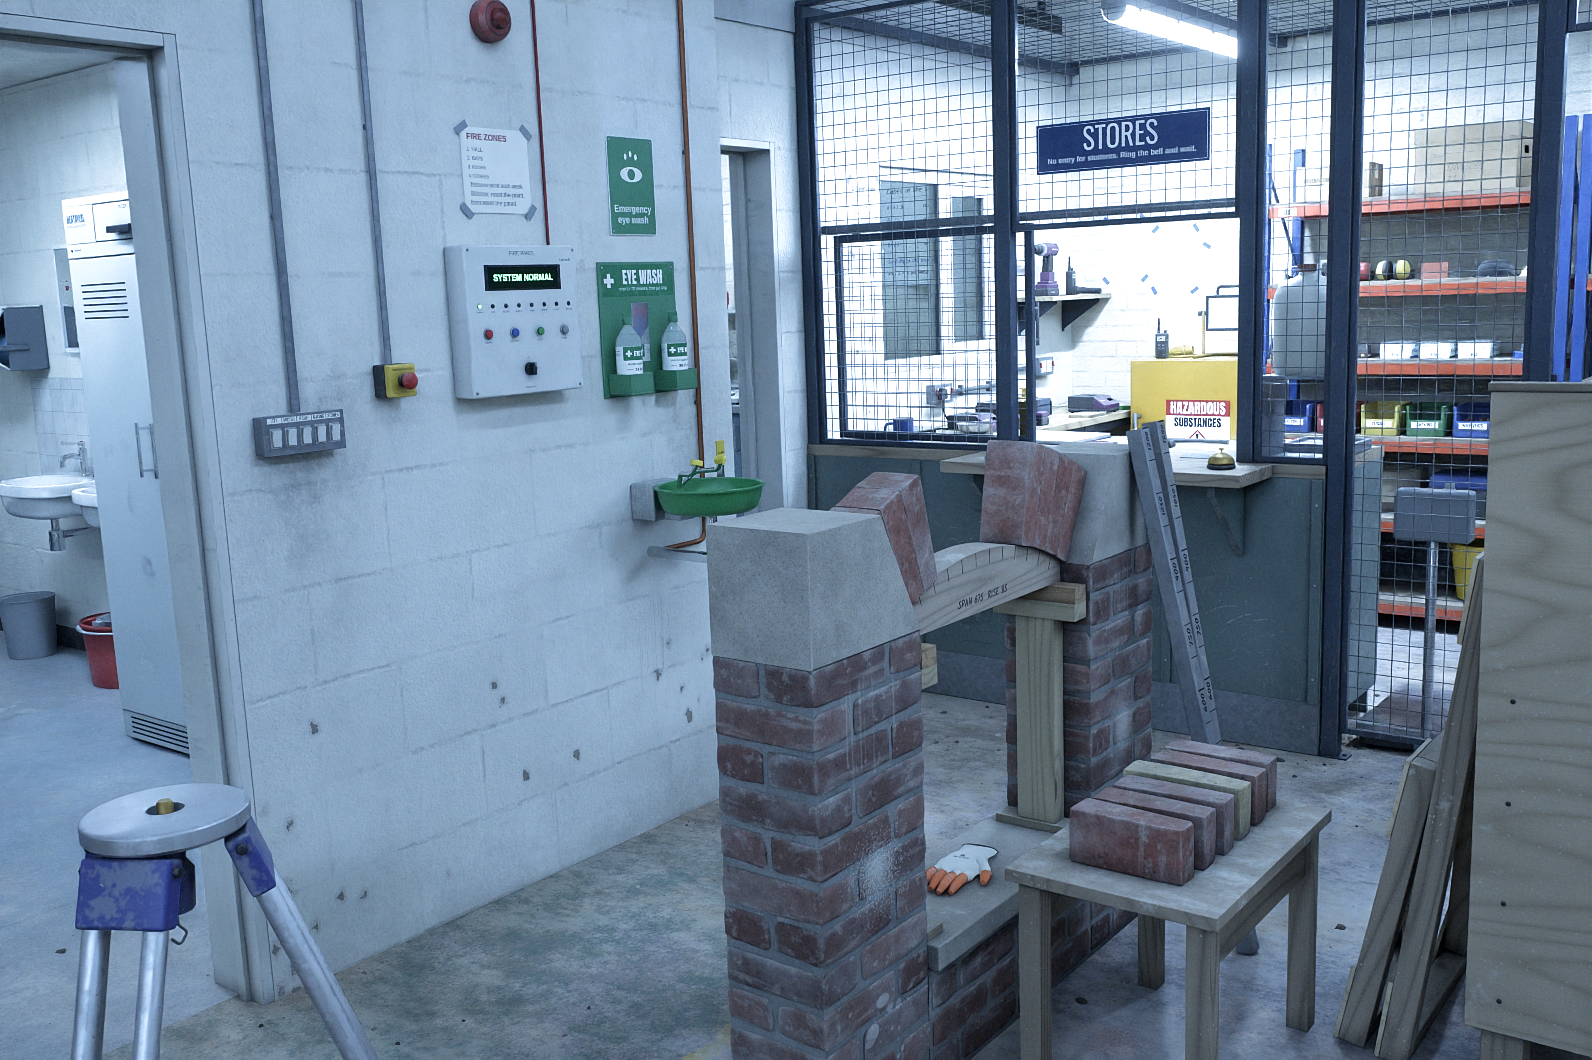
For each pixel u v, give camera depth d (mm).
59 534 6056
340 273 3171
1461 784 2596
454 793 3532
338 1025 1387
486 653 3581
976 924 2759
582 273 3748
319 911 3245
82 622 5981
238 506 3015
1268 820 2793
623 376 3807
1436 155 5756
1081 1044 2867
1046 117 6902
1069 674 3162
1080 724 3164
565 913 3570
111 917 1264
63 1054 2976
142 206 2955
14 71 5812
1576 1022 2427
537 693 3728
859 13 5150
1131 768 2815
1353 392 4305
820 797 2356
